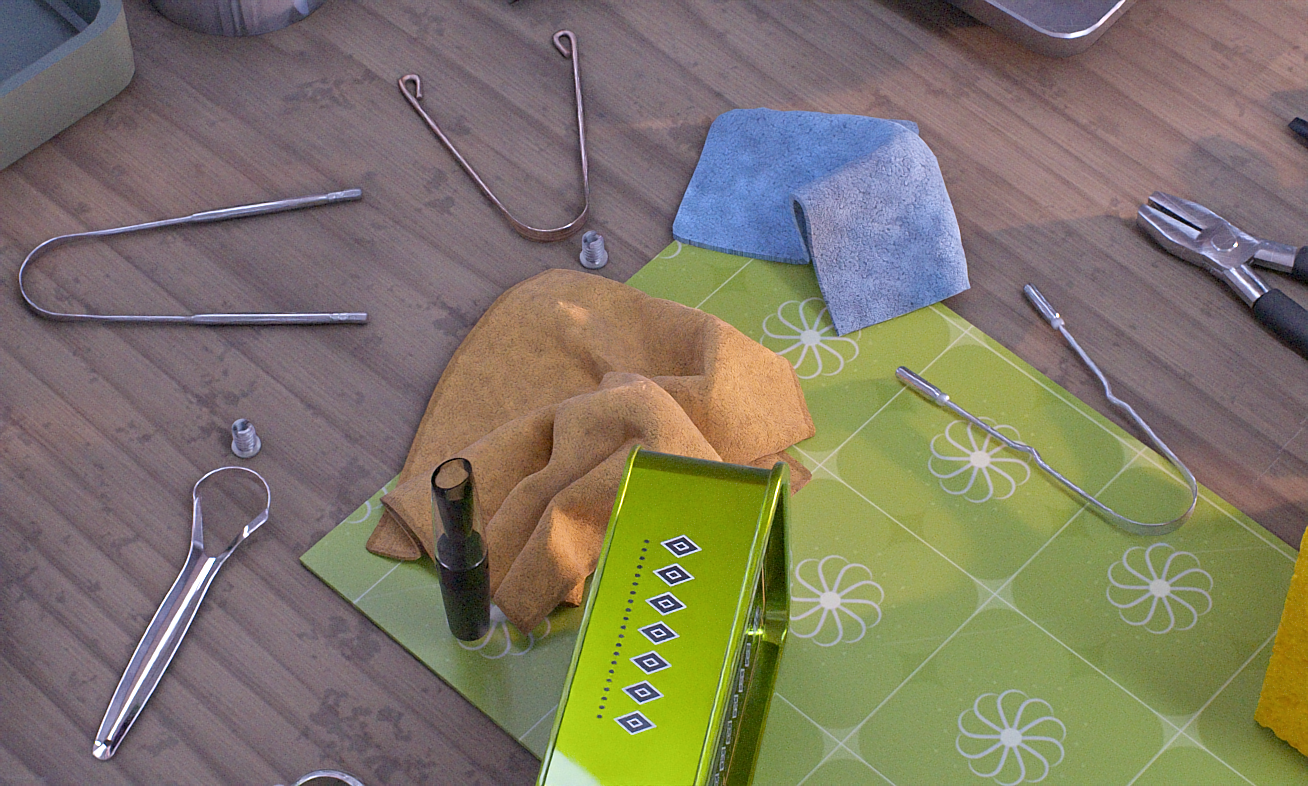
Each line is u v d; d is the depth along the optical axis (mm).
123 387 1480
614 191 1544
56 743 1371
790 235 1516
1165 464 1442
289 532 1432
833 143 1518
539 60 1593
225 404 1474
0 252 1528
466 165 1548
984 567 1411
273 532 1432
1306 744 1345
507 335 1480
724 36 1601
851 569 1412
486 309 1503
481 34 1604
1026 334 1489
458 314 1502
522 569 1391
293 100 1581
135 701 1381
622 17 1609
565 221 1533
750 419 1434
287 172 1554
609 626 1255
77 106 1561
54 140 1568
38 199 1547
